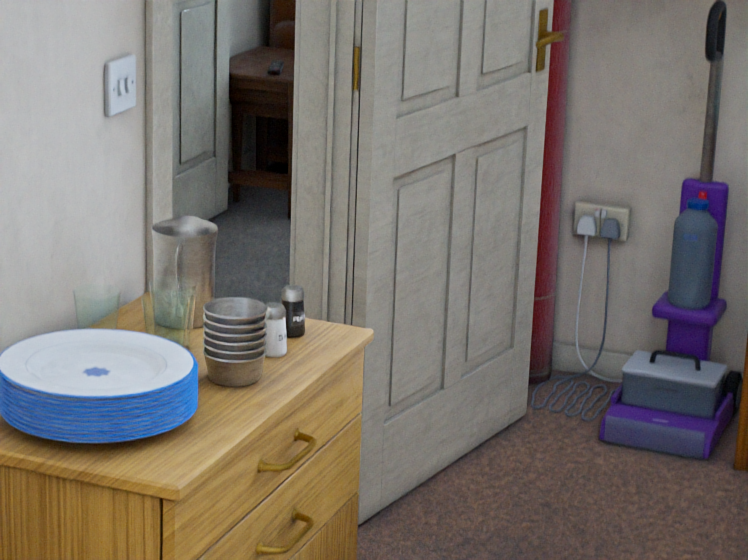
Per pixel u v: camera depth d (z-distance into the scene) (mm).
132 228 3088
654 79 4885
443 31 4097
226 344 2687
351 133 3947
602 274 5092
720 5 4584
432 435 4427
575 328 5112
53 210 2839
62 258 2887
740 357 5010
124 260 3078
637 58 4886
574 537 4196
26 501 2493
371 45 3862
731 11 4759
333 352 2871
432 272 4274
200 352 2852
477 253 4450
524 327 4750
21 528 2509
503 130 4432
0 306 2738
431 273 4270
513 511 4317
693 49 4824
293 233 4065
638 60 4887
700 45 4814
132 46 2995
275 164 7268
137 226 3103
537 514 4305
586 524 4263
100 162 2954
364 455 4159
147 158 3093
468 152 4302
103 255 3008
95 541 2468
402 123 4014
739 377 4886
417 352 4287
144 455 2474
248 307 2758
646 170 4963
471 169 4332
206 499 2497
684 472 4561
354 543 3080
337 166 3973
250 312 2757
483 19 4258
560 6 4784
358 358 2966
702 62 4824
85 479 2433
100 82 2916
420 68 4042
